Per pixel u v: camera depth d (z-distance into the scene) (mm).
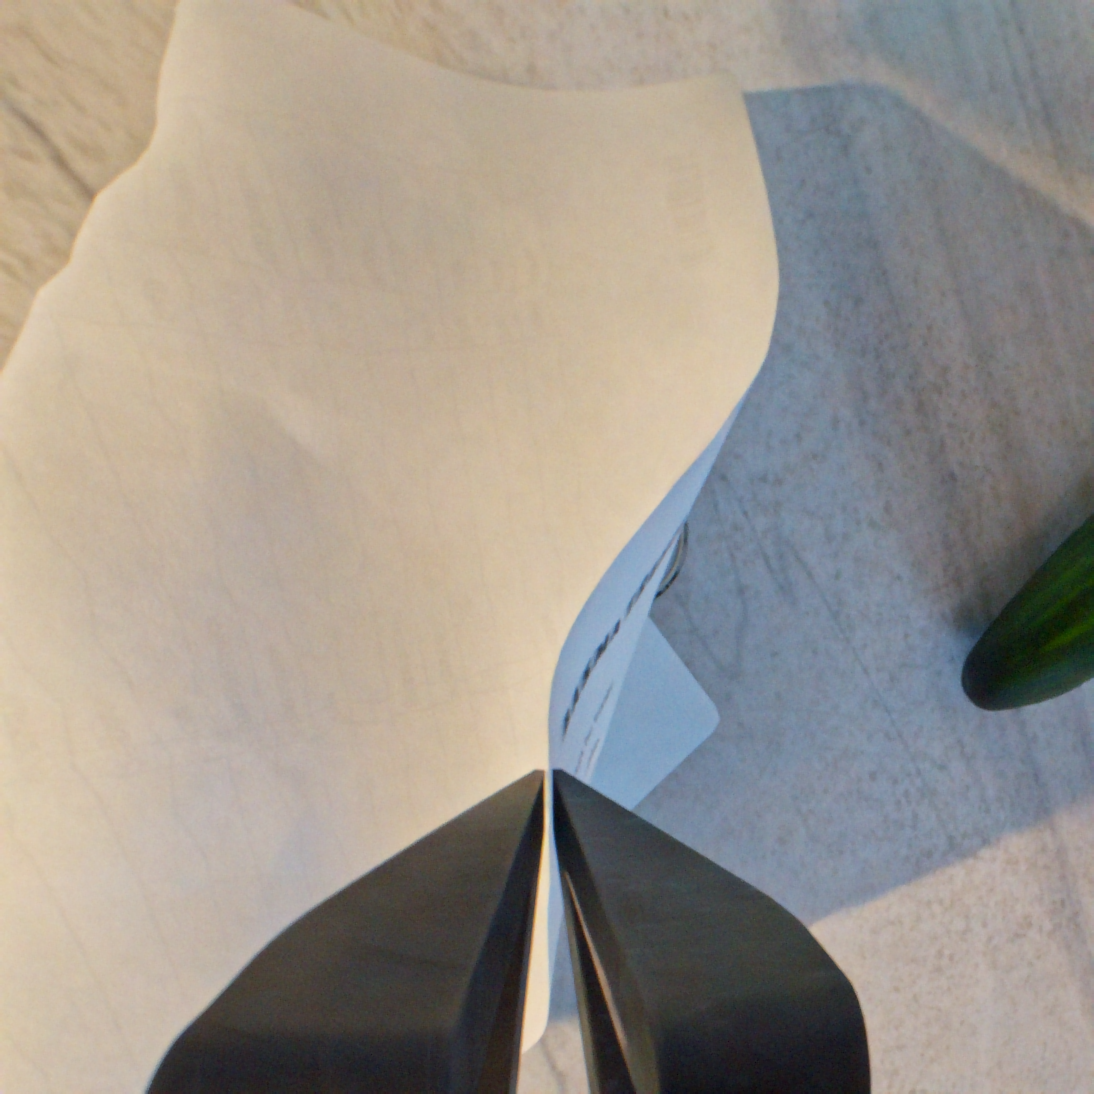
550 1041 256
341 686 186
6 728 162
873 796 290
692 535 256
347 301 185
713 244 209
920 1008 307
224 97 187
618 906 89
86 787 164
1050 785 319
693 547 257
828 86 256
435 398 193
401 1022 65
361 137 194
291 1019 62
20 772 162
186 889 171
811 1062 75
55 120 197
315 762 184
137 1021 169
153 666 167
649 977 77
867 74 260
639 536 145
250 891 177
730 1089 71
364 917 78
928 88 269
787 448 265
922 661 292
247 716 175
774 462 264
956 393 286
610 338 206
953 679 298
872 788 290
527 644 203
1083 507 311
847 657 281
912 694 292
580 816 113
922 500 285
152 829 168
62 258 197
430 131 202
